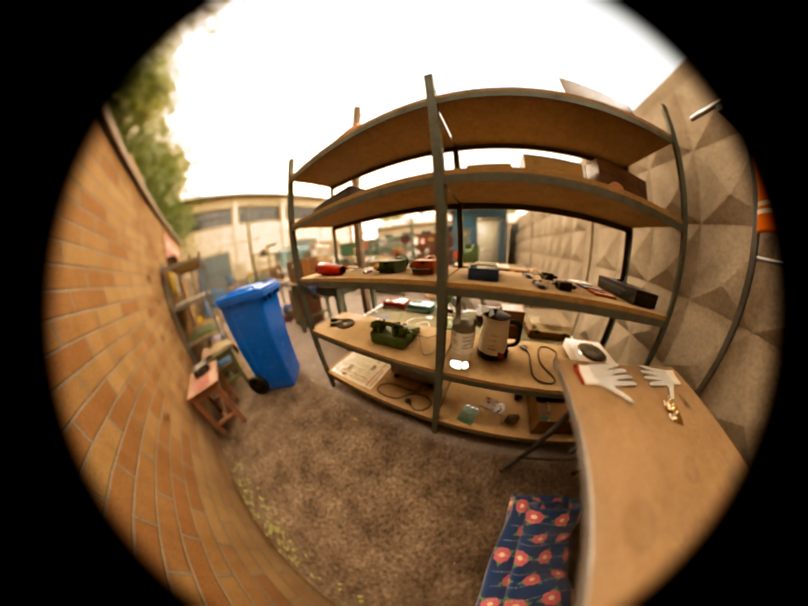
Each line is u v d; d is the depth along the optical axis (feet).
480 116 0.987
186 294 3.323
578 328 3.310
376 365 3.973
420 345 2.486
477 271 1.586
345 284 2.223
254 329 2.845
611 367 0.759
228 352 2.990
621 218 0.839
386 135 1.464
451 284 1.580
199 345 3.459
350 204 1.708
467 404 2.751
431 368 2.108
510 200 1.691
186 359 1.824
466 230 15.146
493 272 1.529
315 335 3.257
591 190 0.641
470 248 8.355
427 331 3.059
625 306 0.773
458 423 2.394
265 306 2.965
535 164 1.081
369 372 3.726
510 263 18.021
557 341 3.012
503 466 1.708
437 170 1.181
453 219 15.677
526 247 10.070
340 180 2.729
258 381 3.203
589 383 0.730
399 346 2.523
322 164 1.900
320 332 3.143
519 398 2.559
